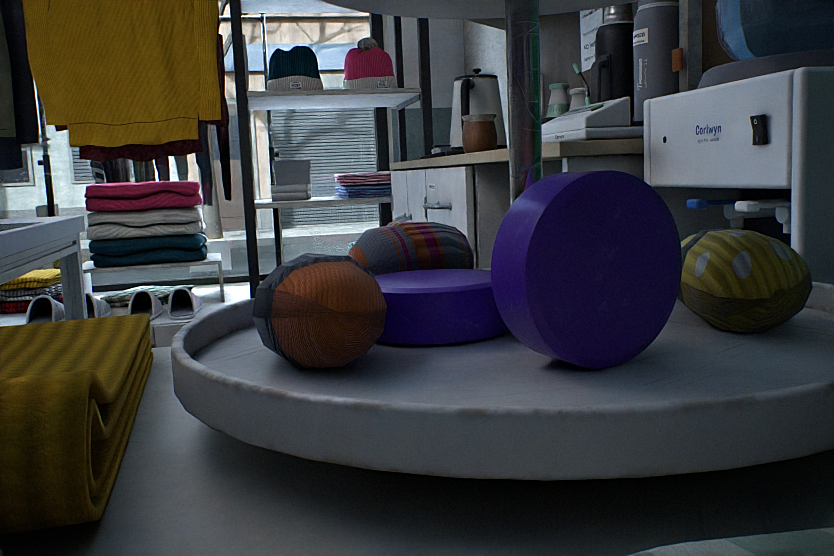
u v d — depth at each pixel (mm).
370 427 267
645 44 1450
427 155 2232
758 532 270
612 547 264
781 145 778
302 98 2372
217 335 469
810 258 765
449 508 299
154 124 2421
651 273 366
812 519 278
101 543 283
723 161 876
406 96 2447
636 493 306
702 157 916
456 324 420
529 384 341
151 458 369
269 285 378
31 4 2325
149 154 2545
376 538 277
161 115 2419
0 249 1097
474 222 1526
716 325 433
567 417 250
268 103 2482
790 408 260
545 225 337
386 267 504
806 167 753
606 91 1609
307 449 281
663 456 252
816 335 411
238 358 415
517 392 329
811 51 812
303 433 281
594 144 1050
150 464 361
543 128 1285
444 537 276
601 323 355
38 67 2340
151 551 275
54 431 272
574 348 350
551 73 2205
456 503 304
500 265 354
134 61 2386
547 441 251
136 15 2372
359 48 2525
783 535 158
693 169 936
